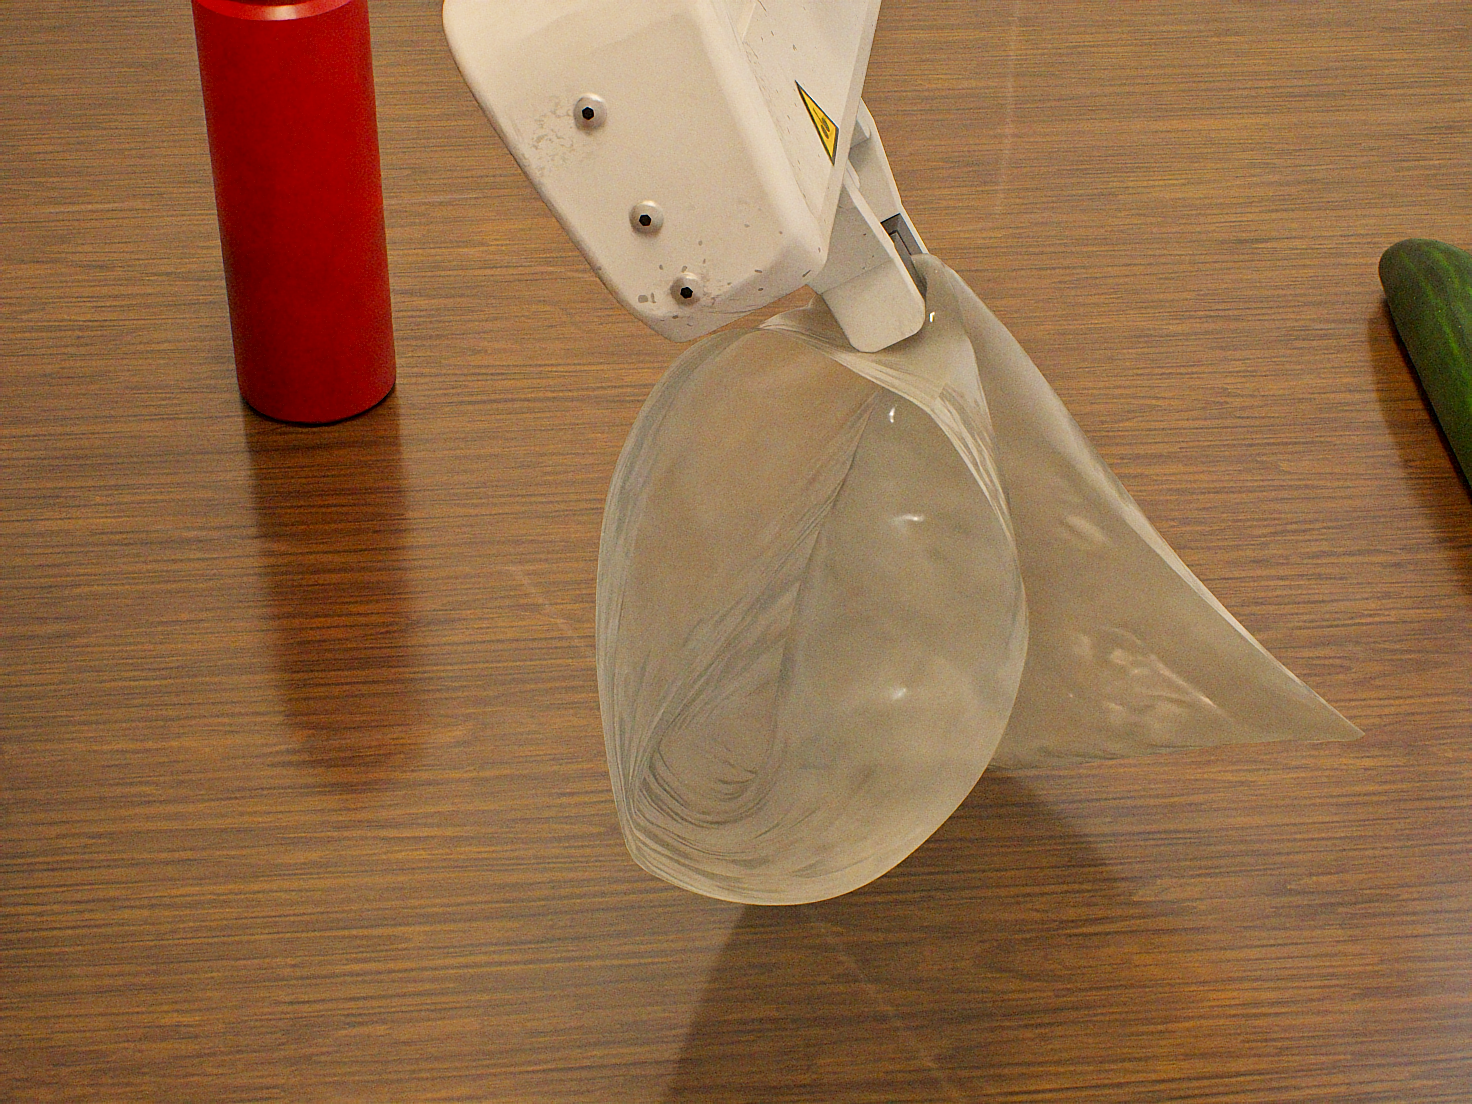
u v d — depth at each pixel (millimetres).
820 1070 665
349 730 766
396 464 874
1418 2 1169
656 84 450
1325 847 733
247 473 868
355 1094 656
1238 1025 680
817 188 480
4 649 793
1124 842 734
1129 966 696
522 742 763
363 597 816
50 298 953
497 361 924
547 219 1004
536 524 848
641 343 935
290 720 769
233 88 814
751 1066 666
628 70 450
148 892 712
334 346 871
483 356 927
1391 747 768
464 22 460
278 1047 668
